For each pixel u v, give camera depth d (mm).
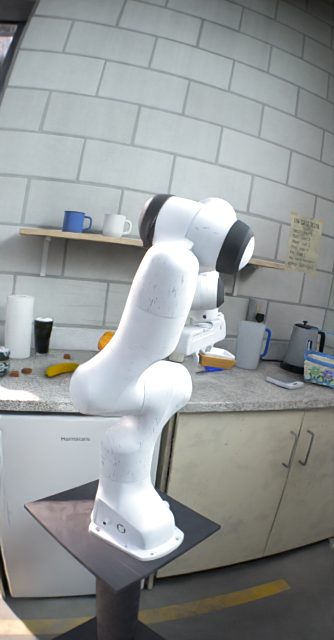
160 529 764
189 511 931
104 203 1521
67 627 1130
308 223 1945
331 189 1955
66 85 1296
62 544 721
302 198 1895
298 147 1810
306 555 1790
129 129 1468
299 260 1979
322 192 1936
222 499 1424
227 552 1526
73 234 1304
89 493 927
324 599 1464
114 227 1423
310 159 1855
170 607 1352
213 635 1226
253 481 1463
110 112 1412
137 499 777
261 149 1733
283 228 1896
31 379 1180
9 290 1453
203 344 1227
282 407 1394
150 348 676
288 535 1660
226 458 1376
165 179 1596
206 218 655
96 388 688
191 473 1332
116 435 776
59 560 1195
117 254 1604
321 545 1880
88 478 1164
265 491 1507
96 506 785
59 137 1361
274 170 1791
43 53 1202
